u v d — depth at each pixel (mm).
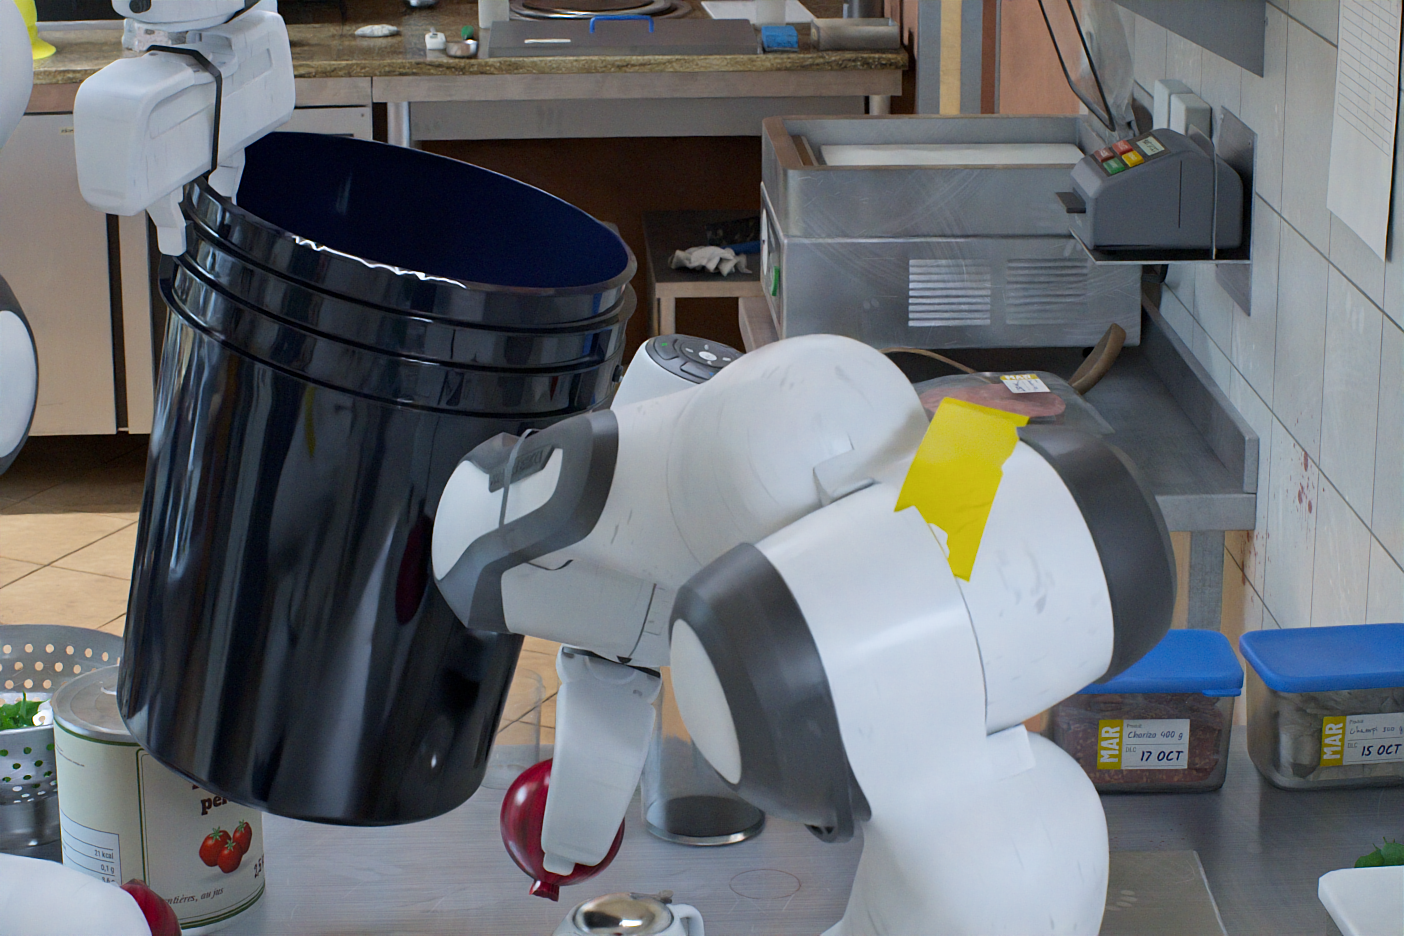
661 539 1447
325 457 1939
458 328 1907
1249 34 3255
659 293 6329
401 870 2424
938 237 3793
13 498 6452
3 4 1597
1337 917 2102
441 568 1653
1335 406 3003
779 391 1337
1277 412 3242
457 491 1648
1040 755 1300
